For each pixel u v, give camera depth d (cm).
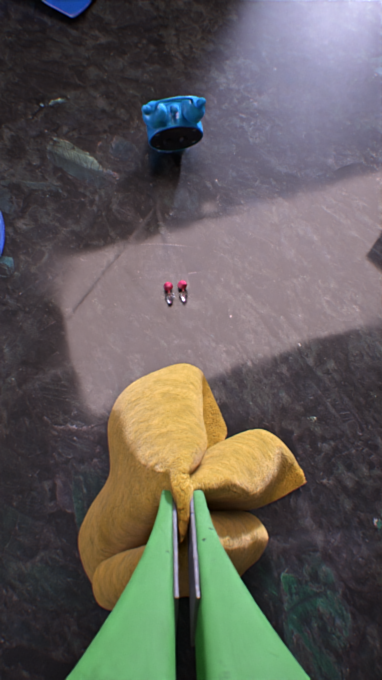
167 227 38.9
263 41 46.0
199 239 38.6
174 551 15.5
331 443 33.7
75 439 33.1
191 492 17.5
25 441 33.0
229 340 35.9
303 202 40.1
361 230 39.4
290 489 32.1
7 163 40.4
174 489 17.4
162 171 40.6
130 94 43.3
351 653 29.5
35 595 29.9
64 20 46.0
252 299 37.1
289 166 41.3
